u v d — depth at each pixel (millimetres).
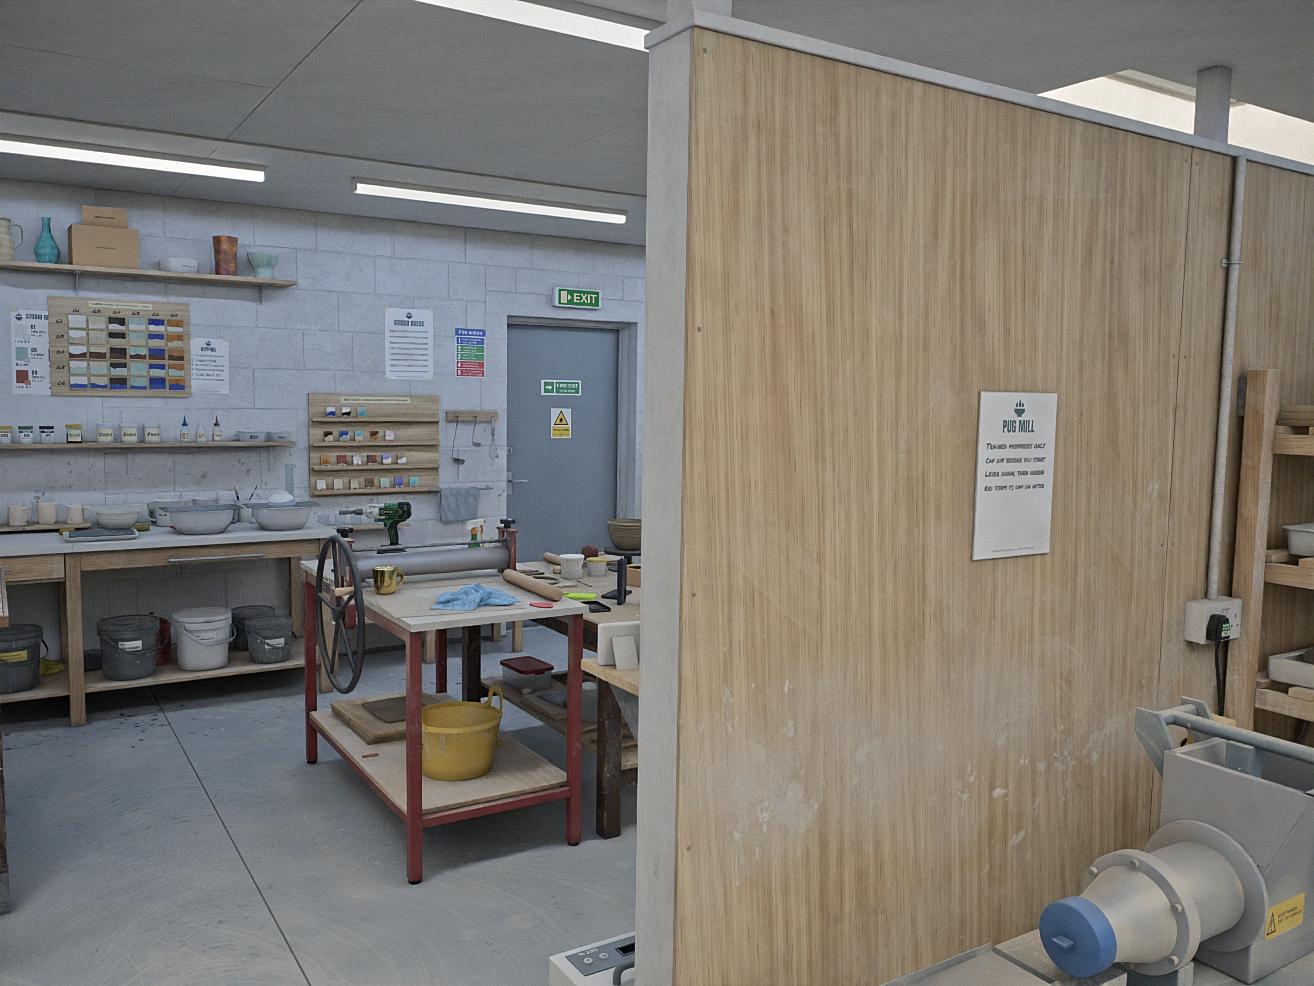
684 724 1572
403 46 3075
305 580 4385
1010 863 2013
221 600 5869
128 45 3109
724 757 1618
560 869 3513
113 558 4925
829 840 1753
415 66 3263
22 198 5203
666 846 1613
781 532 1639
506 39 2999
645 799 1661
